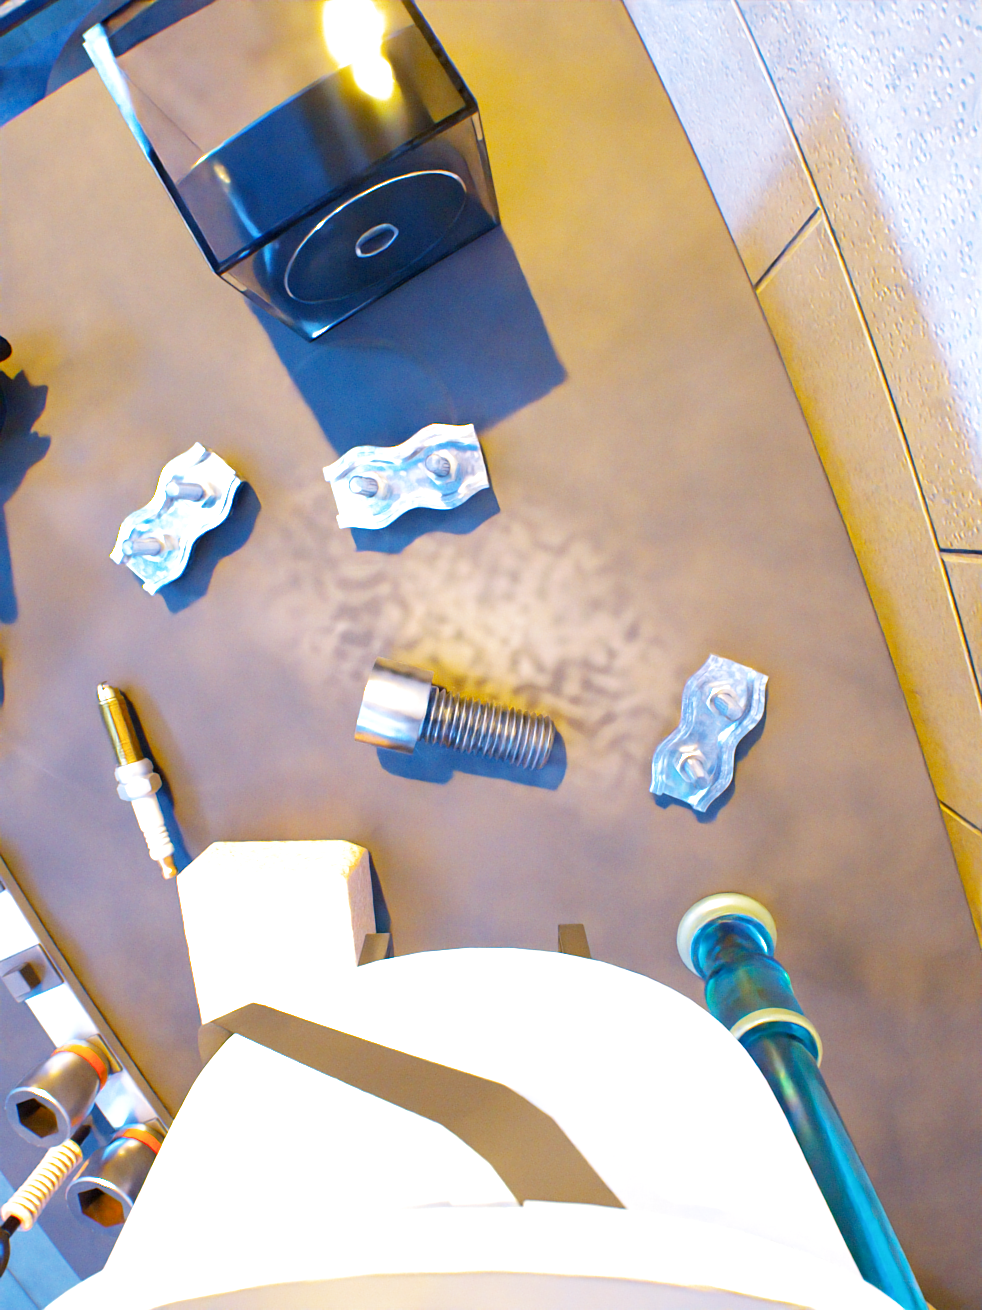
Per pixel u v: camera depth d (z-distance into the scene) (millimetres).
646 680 269
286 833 291
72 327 264
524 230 246
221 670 282
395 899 292
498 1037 75
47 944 305
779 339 538
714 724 263
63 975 305
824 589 258
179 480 262
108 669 286
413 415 260
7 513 278
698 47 450
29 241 259
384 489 253
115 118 249
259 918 264
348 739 282
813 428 541
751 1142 69
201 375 263
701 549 259
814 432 542
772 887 279
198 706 285
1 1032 322
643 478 257
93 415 269
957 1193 297
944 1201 298
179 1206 62
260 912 264
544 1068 71
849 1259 62
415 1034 76
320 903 261
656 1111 68
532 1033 75
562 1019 78
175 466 257
